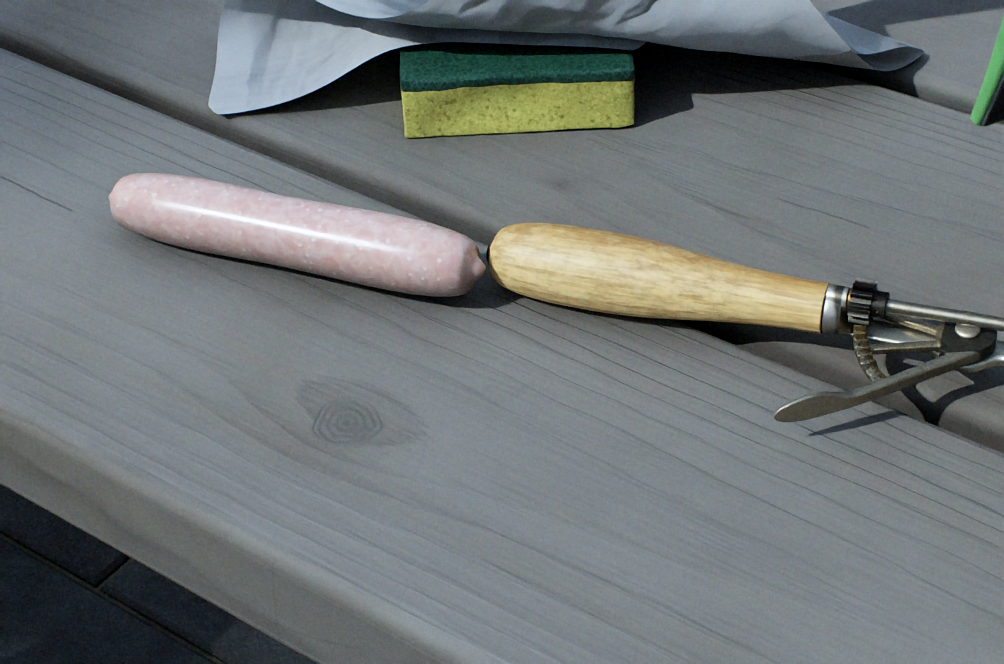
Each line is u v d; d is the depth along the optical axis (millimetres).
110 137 613
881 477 472
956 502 464
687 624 436
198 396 508
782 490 470
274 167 596
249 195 543
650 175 584
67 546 1491
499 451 485
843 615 436
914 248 548
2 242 568
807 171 582
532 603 443
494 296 538
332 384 509
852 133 598
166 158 602
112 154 605
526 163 592
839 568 448
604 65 593
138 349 525
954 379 501
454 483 476
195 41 661
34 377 517
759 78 627
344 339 525
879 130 599
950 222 558
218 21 672
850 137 596
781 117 607
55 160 603
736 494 469
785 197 571
